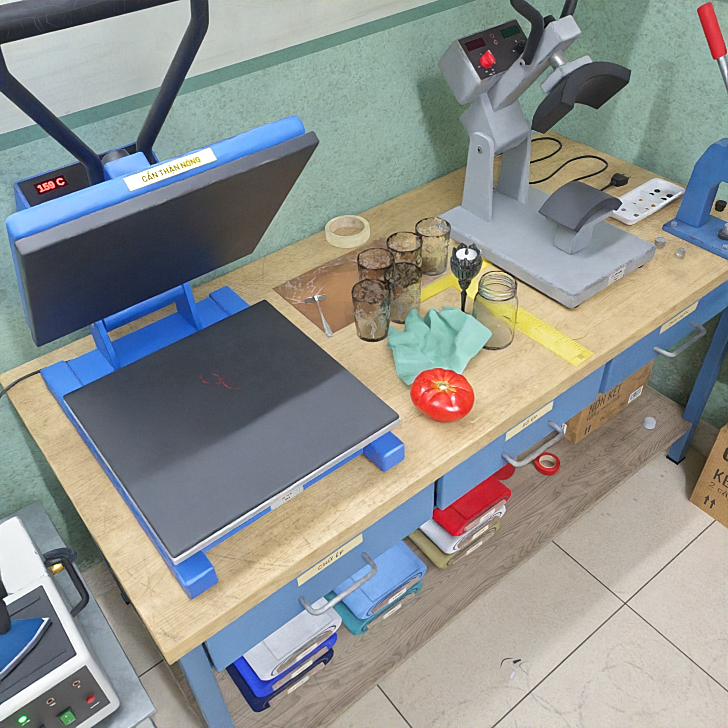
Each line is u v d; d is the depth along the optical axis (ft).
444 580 5.442
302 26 4.506
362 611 4.956
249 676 4.666
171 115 4.271
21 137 3.821
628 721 5.199
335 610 5.186
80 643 3.593
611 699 5.313
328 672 4.971
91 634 4.317
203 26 2.836
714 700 5.284
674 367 6.728
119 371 3.837
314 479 3.576
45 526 4.902
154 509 3.166
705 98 5.357
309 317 4.656
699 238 5.022
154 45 4.002
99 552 5.833
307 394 3.648
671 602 5.845
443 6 5.117
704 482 6.289
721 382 6.385
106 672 4.144
